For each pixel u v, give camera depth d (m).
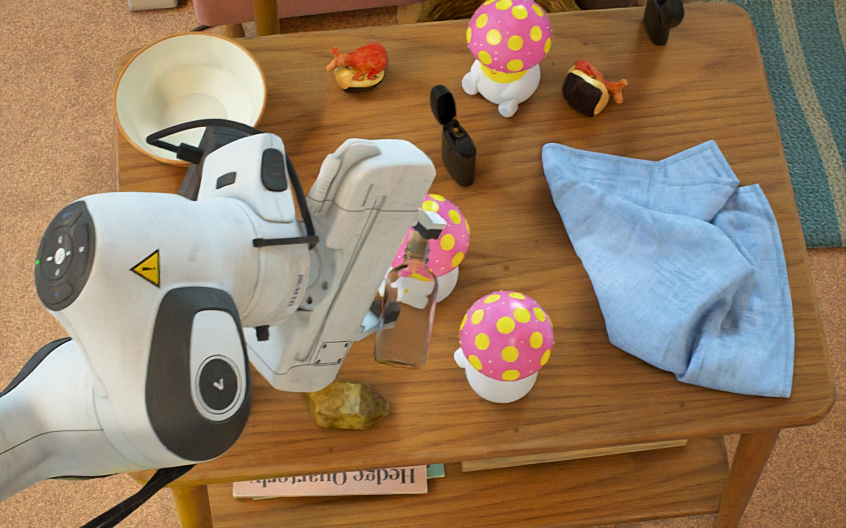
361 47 1.613
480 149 1.613
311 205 1.169
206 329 1.063
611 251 1.551
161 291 1.062
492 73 1.595
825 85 2.253
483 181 1.598
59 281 1.050
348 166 1.169
